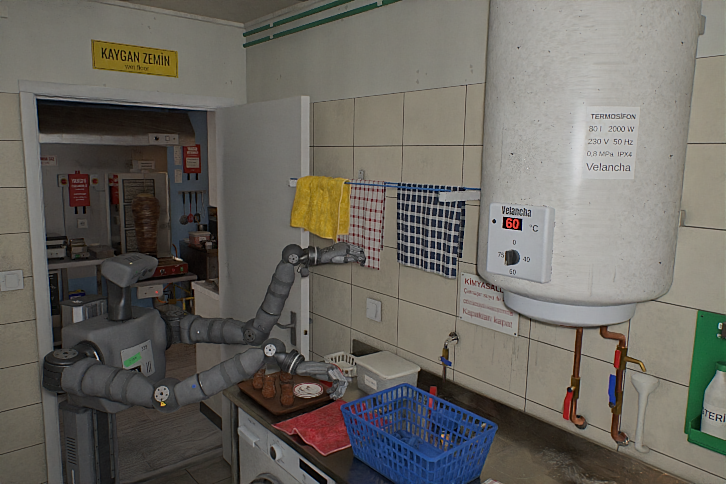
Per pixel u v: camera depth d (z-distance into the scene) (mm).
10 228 2380
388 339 2243
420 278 2070
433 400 1639
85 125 4433
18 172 2373
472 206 1849
